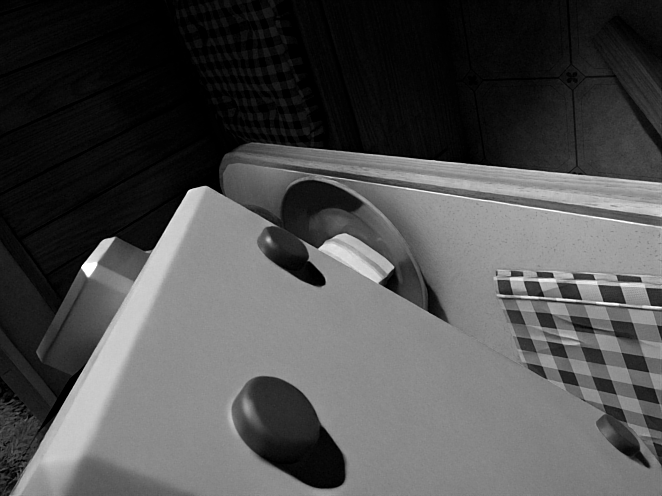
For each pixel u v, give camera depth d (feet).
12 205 3.283
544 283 1.279
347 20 3.050
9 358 3.751
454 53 3.953
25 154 3.279
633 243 1.071
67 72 3.355
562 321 1.309
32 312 3.538
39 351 0.259
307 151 1.811
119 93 3.602
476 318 1.561
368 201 1.506
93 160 3.567
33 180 3.338
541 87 3.630
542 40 3.445
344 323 0.176
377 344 0.178
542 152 3.908
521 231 1.256
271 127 3.320
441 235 1.462
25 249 3.351
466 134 4.298
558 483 0.173
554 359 1.405
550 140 3.808
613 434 0.234
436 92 3.757
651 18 2.956
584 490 0.180
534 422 0.203
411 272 1.570
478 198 1.294
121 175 3.718
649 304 1.108
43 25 3.214
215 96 3.618
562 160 3.832
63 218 3.505
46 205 3.418
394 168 1.491
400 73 3.454
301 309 0.166
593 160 3.667
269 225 0.207
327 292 0.188
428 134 3.818
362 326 0.182
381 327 0.191
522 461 0.170
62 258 3.549
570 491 0.173
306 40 2.818
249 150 2.004
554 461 0.185
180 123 3.949
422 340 0.204
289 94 3.025
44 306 3.584
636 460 0.236
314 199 1.736
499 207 1.261
